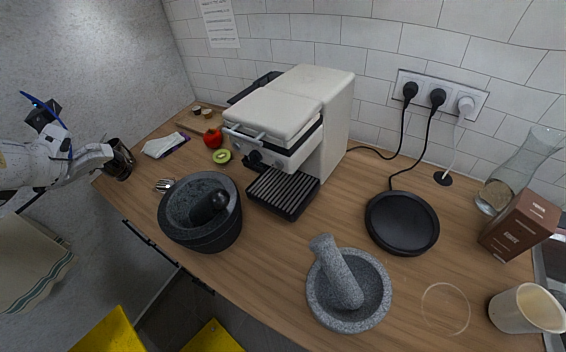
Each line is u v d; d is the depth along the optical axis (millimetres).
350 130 726
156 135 874
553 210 336
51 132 344
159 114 902
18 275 523
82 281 777
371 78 566
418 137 613
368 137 708
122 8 594
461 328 356
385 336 372
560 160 417
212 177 513
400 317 391
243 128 397
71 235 700
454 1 347
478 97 445
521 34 323
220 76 847
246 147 435
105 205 808
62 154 356
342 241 511
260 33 628
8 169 256
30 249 536
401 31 445
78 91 586
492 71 394
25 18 426
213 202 384
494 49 364
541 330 264
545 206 344
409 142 641
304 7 512
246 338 1118
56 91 528
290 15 545
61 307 706
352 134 733
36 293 570
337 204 579
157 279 1201
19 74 445
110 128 734
